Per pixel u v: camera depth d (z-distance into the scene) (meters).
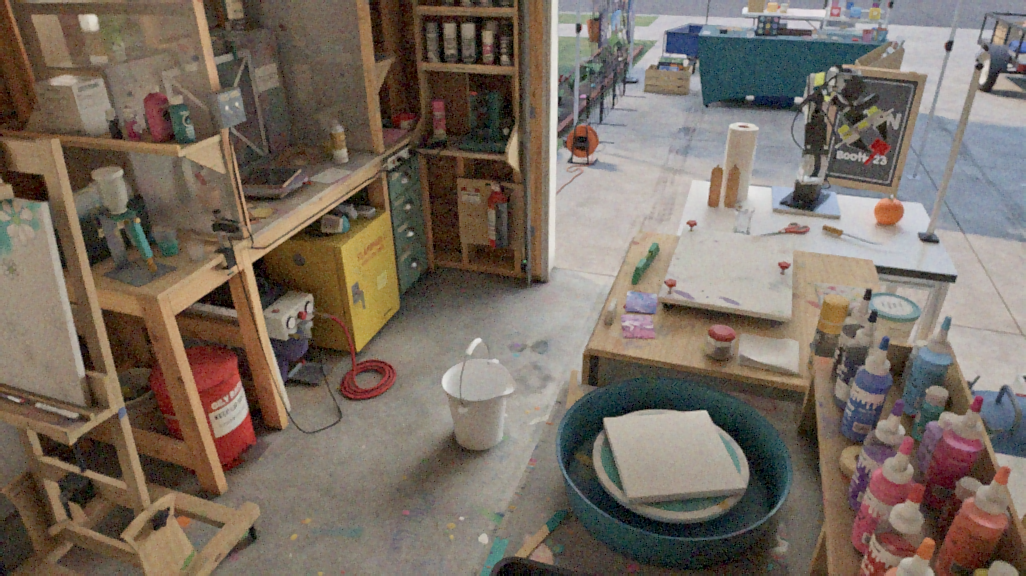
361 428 2.691
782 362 1.451
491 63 3.180
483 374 2.648
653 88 7.673
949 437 0.913
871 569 0.793
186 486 2.419
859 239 2.210
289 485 2.421
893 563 0.766
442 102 3.324
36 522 1.953
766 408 1.584
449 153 3.260
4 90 2.351
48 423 1.524
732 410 1.320
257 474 2.471
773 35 6.623
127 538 1.716
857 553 0.884
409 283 3.584
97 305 1.556
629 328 1.601
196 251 2.201
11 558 2.133
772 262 1.795
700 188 2.673
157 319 2.022
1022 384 1.828
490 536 2.210
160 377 2.335
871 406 1.032
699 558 1.057
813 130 2.405
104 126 2.142
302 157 3.059
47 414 1.557
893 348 1.216
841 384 1.132
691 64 8.471
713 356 1.484
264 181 2.636
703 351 1.515
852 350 1.138
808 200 2.469
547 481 1.267
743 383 1.452
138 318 2.662
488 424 2.505
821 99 2.377
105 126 2.145
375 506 2.330
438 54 3.252
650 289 1.769
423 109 3.367
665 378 1.376
